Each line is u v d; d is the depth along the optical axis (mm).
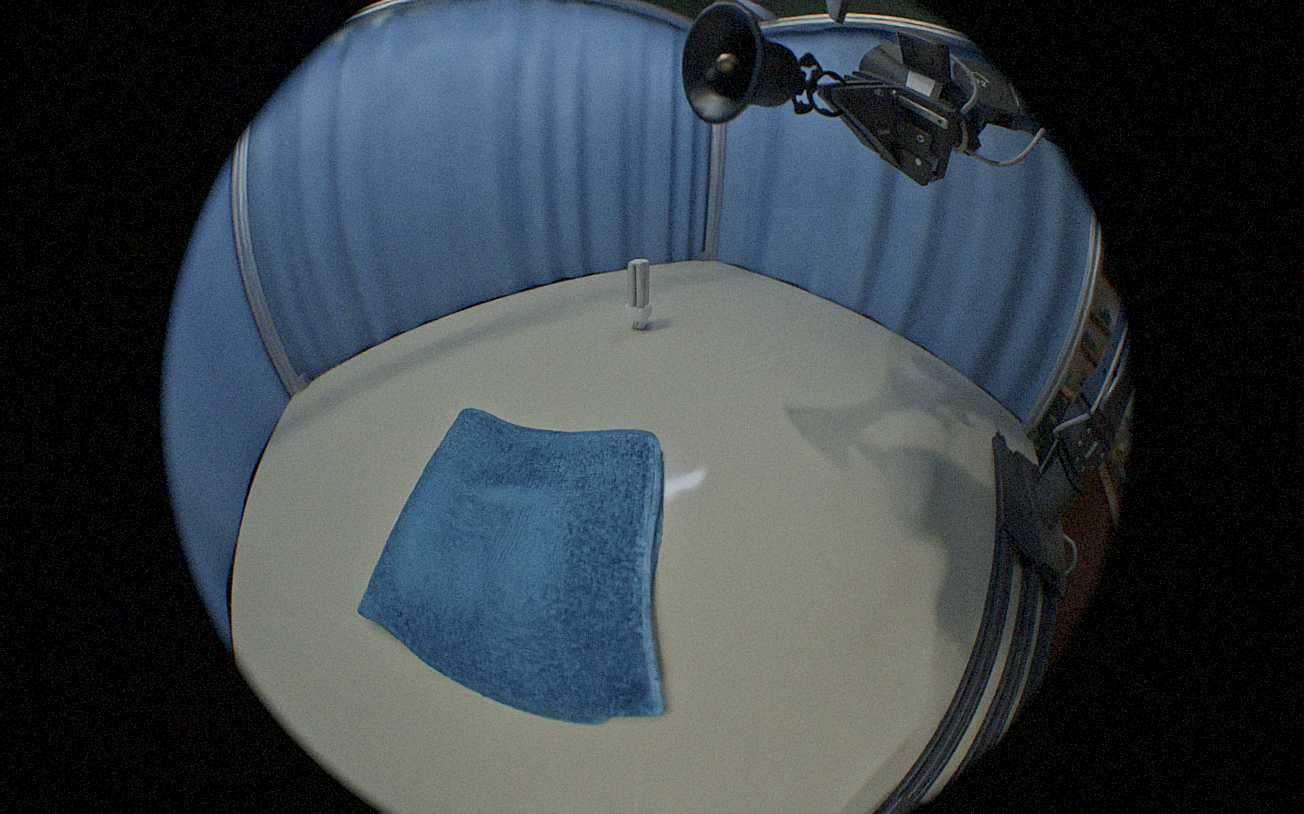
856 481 204
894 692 68
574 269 656
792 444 240
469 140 333
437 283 465
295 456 187
